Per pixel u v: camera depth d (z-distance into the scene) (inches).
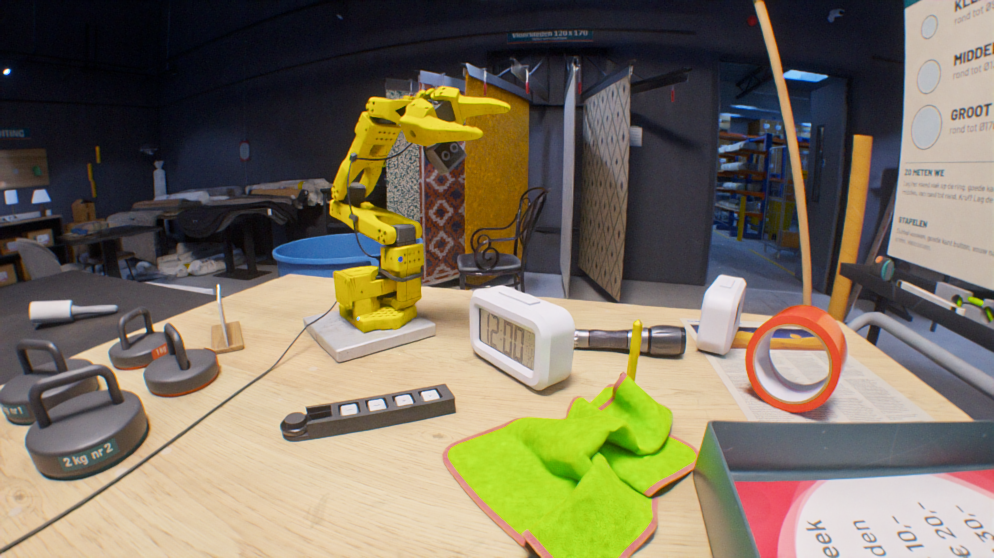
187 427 11.53
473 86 112.29
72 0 140.25
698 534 8.28
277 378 15.85
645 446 11.22
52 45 137.60
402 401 13.68
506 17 148.29
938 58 22.38
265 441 11.68
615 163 114.20
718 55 130.04
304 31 173.13
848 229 39.18
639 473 10.05
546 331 14.51
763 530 7.80
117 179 195.57
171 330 13.88
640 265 160.38
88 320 28.43
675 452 11.32
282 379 15.81
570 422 10.83
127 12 174.45
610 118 115.76
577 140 154.69
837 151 130.50
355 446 11.96
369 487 10.20
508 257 111.75
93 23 156.13
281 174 197.35
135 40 185.67
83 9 147.84
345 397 14.82
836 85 125.73
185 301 35.20
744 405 13.81
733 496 7.22
